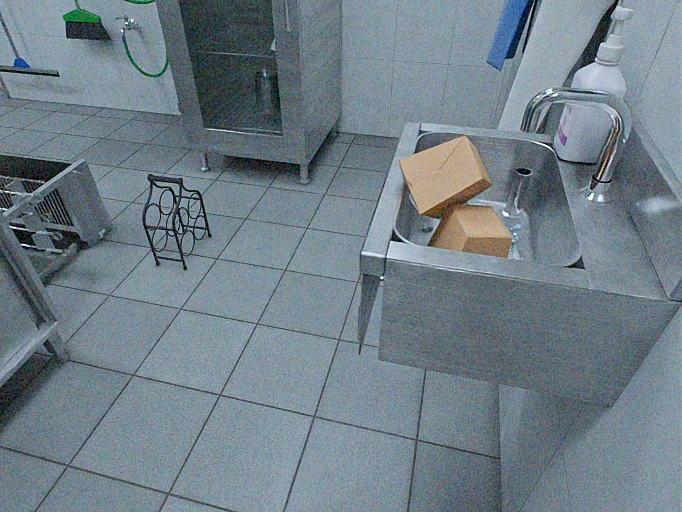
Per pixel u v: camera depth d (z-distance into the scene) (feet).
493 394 4.533
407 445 4.121
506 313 1.837
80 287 5.748
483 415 4.353
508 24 5.377
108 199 7.362
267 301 5.551
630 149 2.143
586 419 2.288
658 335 1.721
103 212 6.504
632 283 1.687
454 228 2.161
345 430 4.235
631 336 1.755
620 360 1.845
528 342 1.907
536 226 2.565
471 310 1.873
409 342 2.088
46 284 5.792
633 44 2.454
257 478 3.892
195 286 5.760
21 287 4.234
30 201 5.283
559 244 2.110
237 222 6.855
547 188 2.510
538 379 2.032
